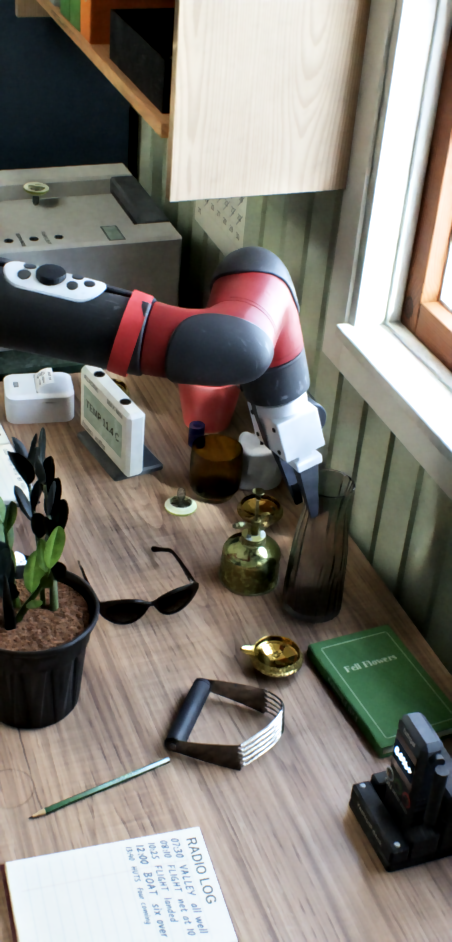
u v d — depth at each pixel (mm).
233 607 1646
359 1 1542
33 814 1335
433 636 1649
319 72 1577
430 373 1645
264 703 1475
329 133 1632
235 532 1785
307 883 1287
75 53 2418
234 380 1271
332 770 1419
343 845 1331
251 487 1867
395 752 1298
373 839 1326
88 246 2109
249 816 1354
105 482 1866
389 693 1505
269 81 1560
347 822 1357
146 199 2289
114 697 1491
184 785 1384
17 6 2291
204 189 1614
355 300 1726
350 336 1717
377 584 1709
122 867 1271
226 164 1604
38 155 2509
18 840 1305
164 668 1539
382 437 1707
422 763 1254
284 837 1334
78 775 1385
